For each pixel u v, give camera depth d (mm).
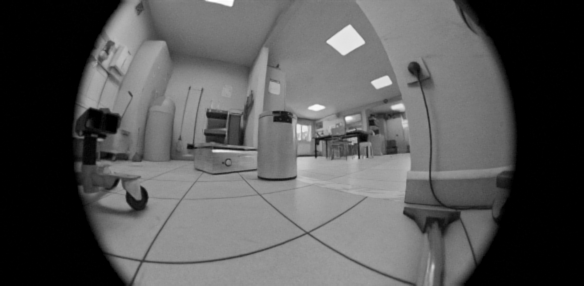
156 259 55
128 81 641
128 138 658
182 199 280
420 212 145
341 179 707
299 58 2450
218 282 70
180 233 134
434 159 206
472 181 97
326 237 186
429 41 172
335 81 3354
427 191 205
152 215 142
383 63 2227
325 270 107
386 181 531
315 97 4526
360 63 2416
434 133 210
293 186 590
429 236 79
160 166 762
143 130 997
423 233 113
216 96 2183
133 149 773
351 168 1188
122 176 106
